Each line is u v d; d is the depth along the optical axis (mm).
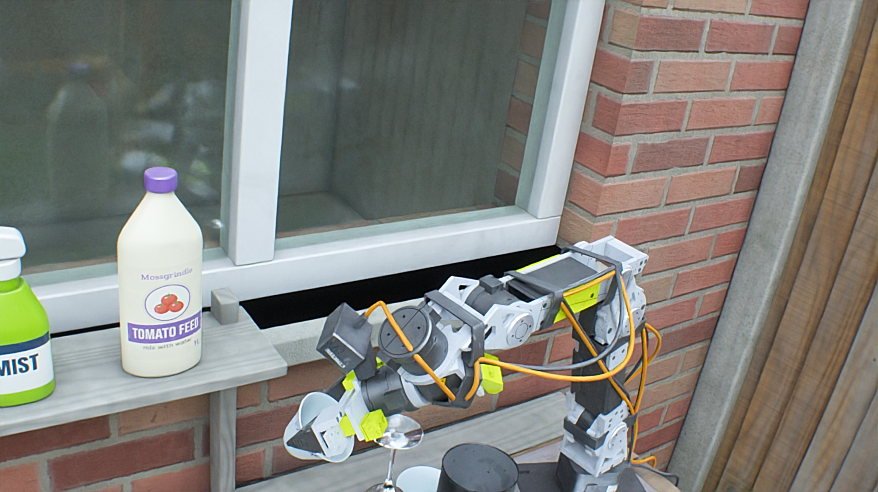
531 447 1416
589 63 1395
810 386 1698
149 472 1134
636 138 1421
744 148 1628
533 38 1520
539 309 941
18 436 991
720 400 1869
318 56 2700
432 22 2295
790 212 1659
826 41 1534
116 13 2268
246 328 1034
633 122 1399
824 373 1668
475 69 2162
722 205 1667
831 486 1677
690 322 1789
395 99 2505
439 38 2277
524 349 1491
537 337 1497
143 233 836
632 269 1033
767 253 1719
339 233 1322
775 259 1704
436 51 2297
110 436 1072
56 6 2161
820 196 1637
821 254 1645
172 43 2402
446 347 870
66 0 2170
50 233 2350
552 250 1519
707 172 1587
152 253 843
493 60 2095
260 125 1100
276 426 1233
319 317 1195
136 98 2410
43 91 2240
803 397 1715
